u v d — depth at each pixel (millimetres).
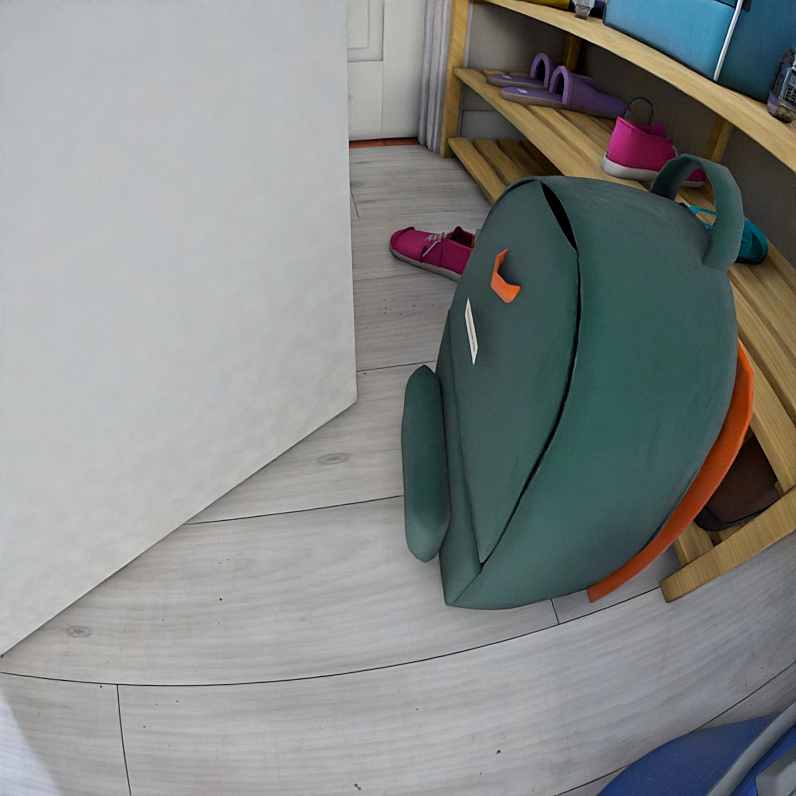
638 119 780
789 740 164
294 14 237
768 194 523
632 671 419
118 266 278
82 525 389
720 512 431
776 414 331
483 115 1023
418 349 689
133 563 483
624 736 374
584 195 254
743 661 406
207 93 242
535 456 265
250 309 396
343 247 428
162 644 430
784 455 305
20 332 245
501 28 845
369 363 671
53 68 162
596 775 350
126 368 334
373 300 749
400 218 896
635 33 403
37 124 177
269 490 551
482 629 459
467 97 991
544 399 254
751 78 299
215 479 509
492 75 799
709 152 578
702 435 248
